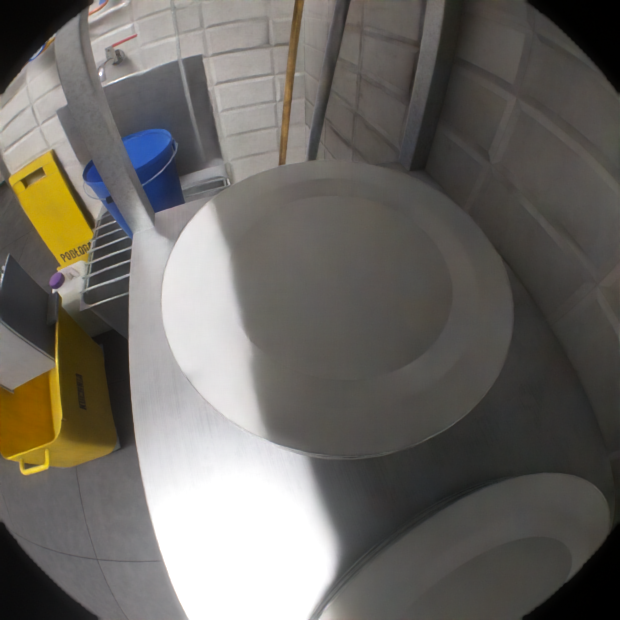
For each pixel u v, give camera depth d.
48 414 0.690
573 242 0.232
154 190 0.642
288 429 0.185
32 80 0.389
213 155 0.942
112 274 0.903
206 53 0.639
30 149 0.595
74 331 0.681
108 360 0.904
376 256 0.277
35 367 0.543
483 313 0.234
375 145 0.572
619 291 0.185
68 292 0.758
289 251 0.280
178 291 0.243
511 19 0.155
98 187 0.563
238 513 0.195
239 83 0.760
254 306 0.248
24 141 0.555
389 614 0.127
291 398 0.200
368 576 0.140
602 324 0.214
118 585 0.497
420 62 0.291
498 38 0.195
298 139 1.009
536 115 0.214
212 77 0.713
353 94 0.571
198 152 0.910
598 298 0.215
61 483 0.657
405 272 0.267
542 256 0.281
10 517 0.485
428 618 0.122
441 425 0.182
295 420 0.189
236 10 0.545
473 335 0.224
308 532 0.188
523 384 0.245
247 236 0.292
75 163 0.740
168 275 0.250
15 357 0.479
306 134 0.984
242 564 0.172
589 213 0.201
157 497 0.197
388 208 0.315
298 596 0.158
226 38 0.618
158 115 0.743
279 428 0.185
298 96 0.861
